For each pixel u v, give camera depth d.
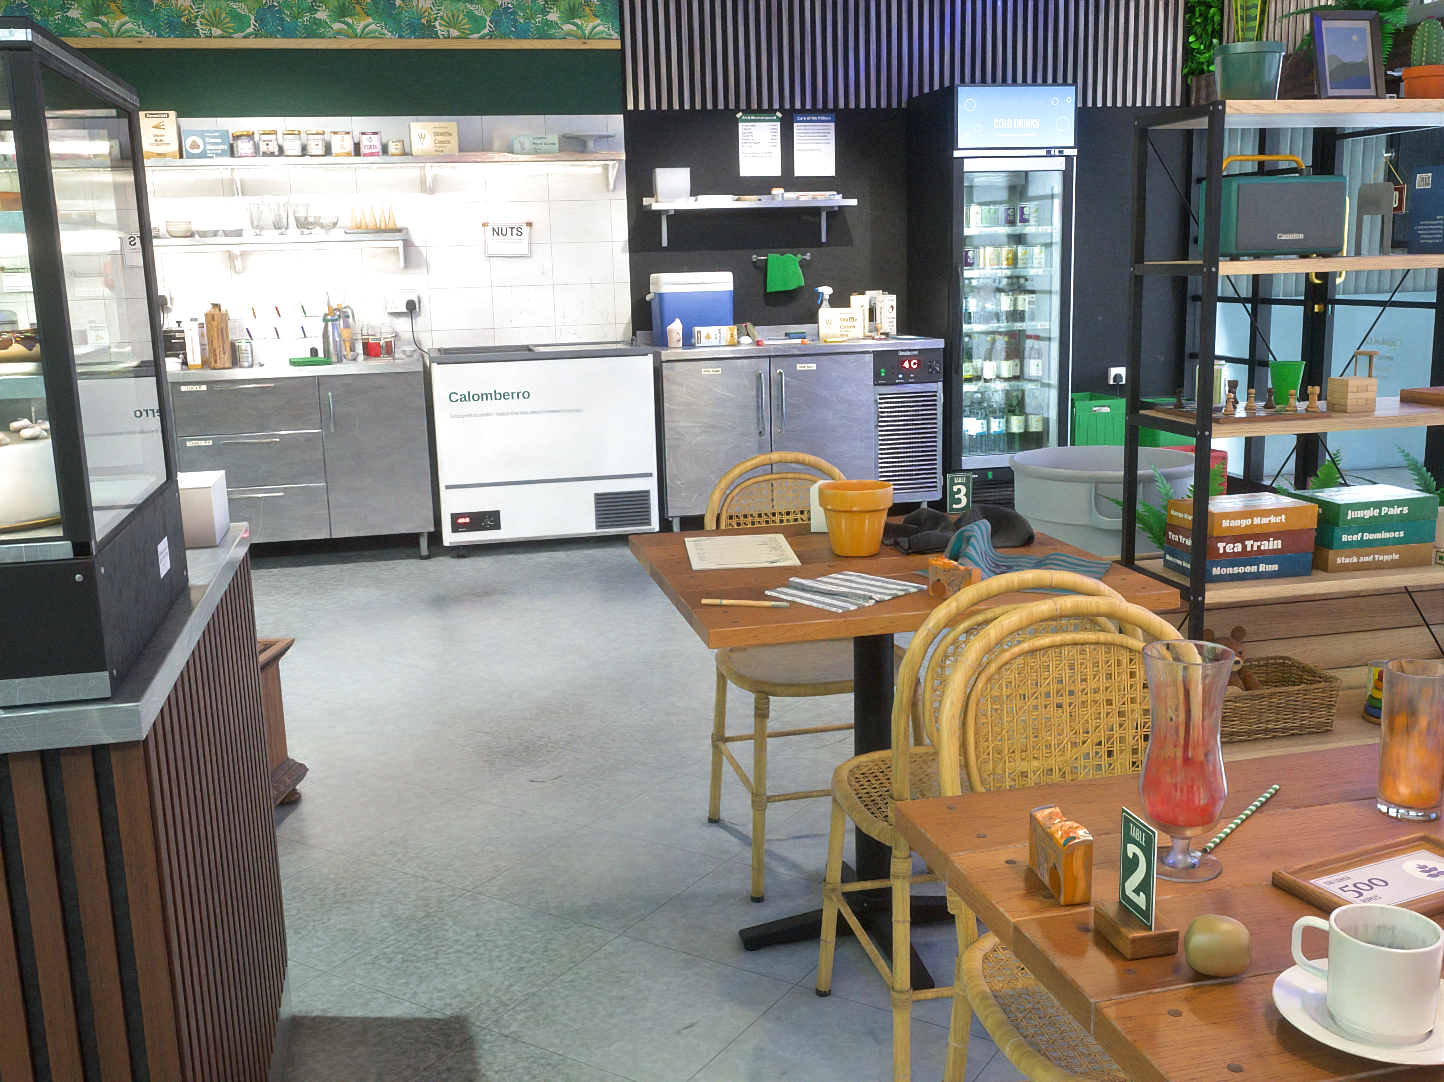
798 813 3.382
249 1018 1.993
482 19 6.626
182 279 6.559
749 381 6.507
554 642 4.964
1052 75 7.269
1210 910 1.211
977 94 6.514
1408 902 1.202
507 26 6.656
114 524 1.538
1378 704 3.408
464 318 6.868
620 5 6.748
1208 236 2.986
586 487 6.442
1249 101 2.945
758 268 7.134
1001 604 2.274
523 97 6.732
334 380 6.129
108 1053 1.464
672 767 3.712
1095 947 1.153
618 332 7.043
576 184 6.862
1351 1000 0.994
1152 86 7.397
